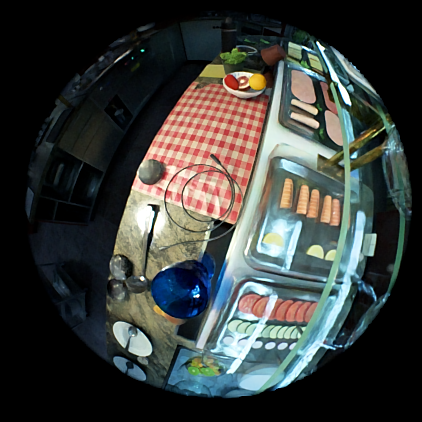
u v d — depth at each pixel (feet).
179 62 5.026
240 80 1.315
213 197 1.249
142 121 4.980
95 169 4.190
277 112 1.216
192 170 1.300
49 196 2.193
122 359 0.873
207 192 1.259
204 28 3.308
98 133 3.238
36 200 1.659
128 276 1.093
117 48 2.754
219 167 1.295
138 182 1.306
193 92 1.505
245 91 1.446
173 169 1.311
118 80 2.845
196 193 1.261
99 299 3.734
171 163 1.323
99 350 3.121
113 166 4.659
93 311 3.607
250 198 1.072
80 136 2.618
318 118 1.197
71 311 2.745
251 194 1.077
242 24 2.794
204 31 3.483
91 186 3.837
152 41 2.820
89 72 2.455
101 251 4.092
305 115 1.204
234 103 1.439
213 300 0.987
